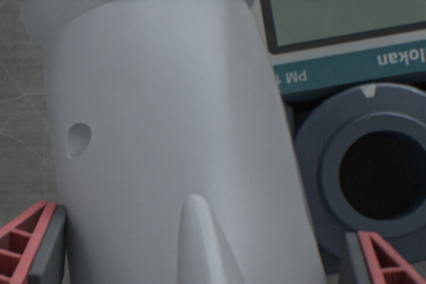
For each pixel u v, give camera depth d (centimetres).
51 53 21.4
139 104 19.7
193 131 19.4
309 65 37.9
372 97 37.4
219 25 20.3
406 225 36.8
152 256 18.9
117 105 19.8
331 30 37.8
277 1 38.0
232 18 20.5
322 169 37.2
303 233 19.6
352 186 40.0
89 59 20.3
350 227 37.1
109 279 19.3
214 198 19.1
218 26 20.3
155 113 19.6
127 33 20.2
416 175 39.5
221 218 18.9
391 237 36.9
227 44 20.2
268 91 20.3
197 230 18.7
